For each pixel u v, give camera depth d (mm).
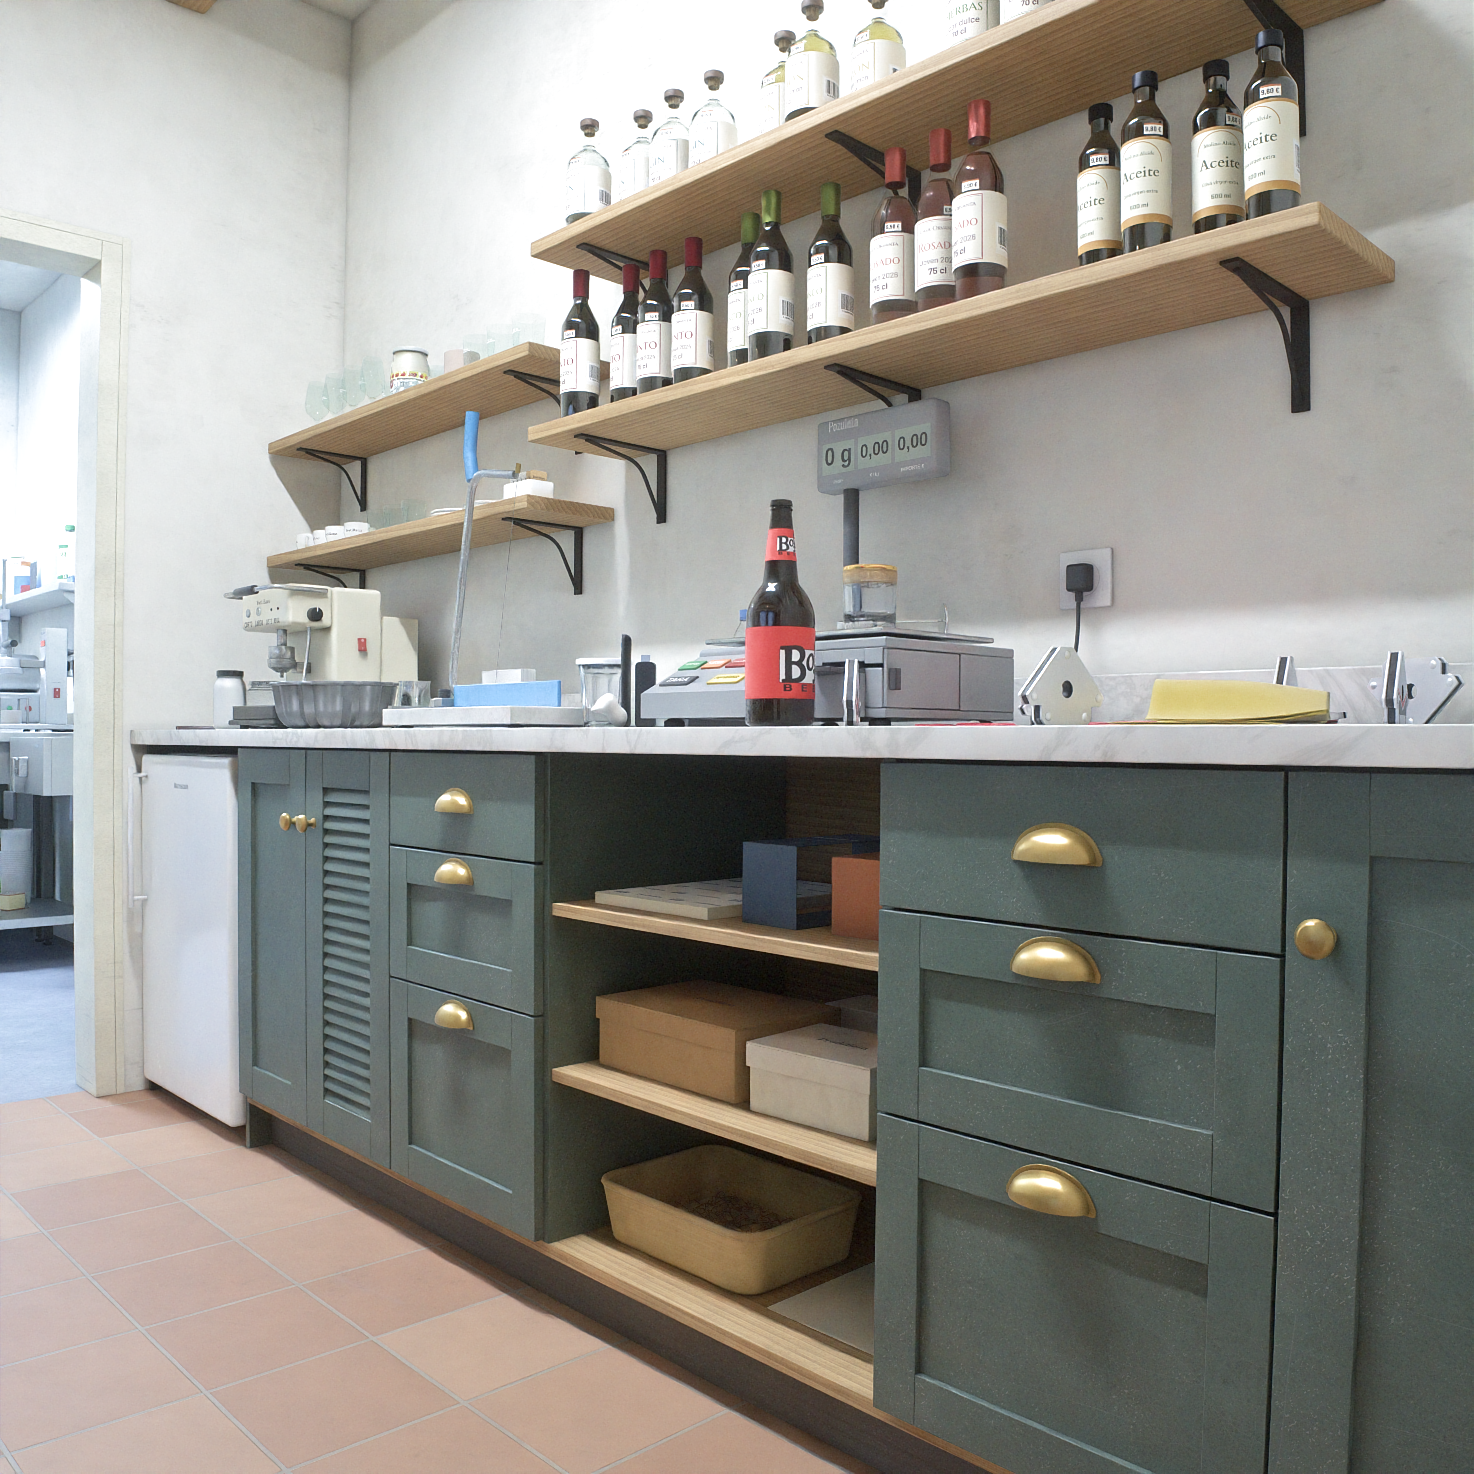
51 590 4819
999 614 1958
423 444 3190
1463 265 1477
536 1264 2030
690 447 2468
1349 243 1426
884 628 1655
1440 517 1500
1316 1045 1080
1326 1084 1074
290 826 2465
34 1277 2022
